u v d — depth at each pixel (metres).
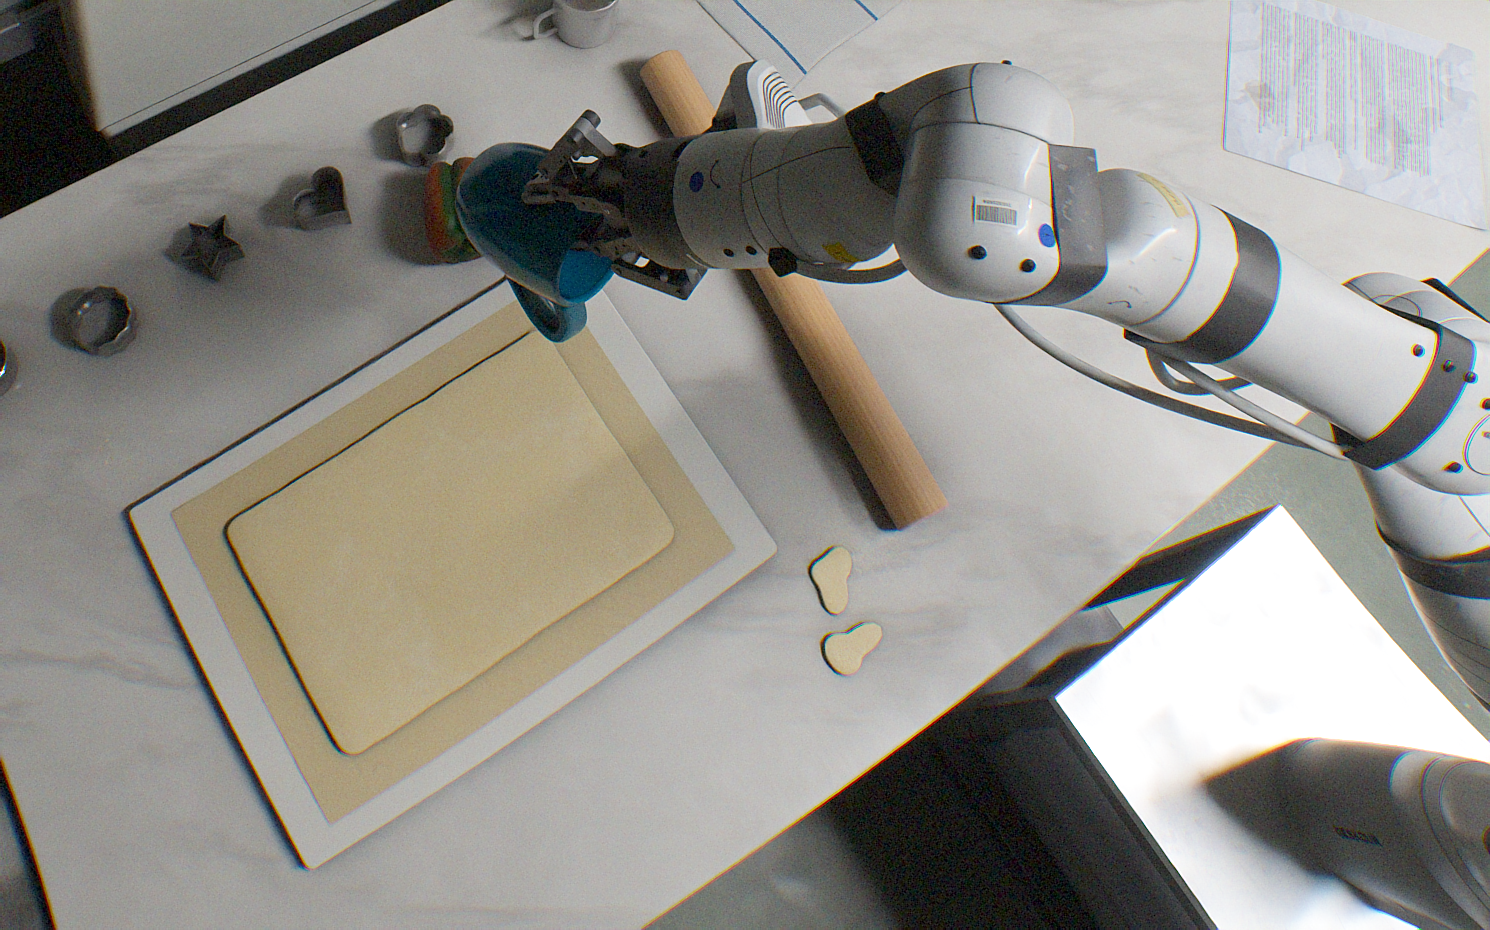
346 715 0.864
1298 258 0.561
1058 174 0.514
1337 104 1.178
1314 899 0.956
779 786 0.860
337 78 1.169
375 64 1.178
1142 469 0.988
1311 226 1.108
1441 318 0.595
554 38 1.198
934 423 1.008
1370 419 0.560
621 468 0.965
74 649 0.897
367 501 0.947
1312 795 0.948
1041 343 0.681
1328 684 1.034
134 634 0.905
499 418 0.983
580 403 0.991
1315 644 1.051
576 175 0.769
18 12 1.182
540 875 0.825
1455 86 1.192
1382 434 0.563
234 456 0.969
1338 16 1.235
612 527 0.941
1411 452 0.567
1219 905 0.948
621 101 1.162
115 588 0.923
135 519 0.940
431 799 0.851
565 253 0.787
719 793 0.857
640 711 0.888
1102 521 0.965
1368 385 0.552
